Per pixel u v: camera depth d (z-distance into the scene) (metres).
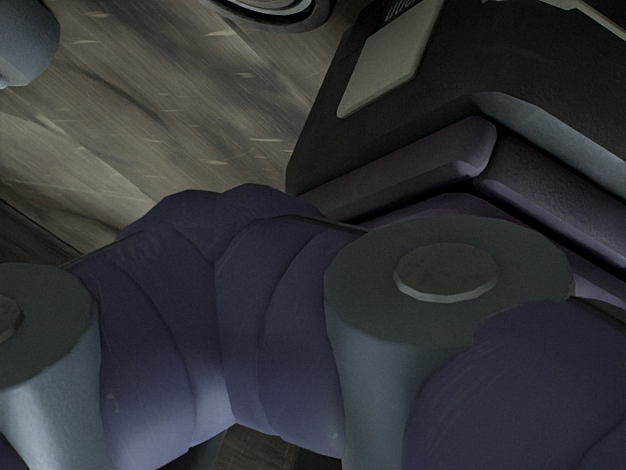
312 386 0.087
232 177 0.472
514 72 0.212
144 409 0.088
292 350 0.088
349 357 0.083
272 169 0.446
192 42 0.369
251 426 0.096
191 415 0.091
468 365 0.077
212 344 0.091
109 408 0.087
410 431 0.079
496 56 0.215
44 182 0.587
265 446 0.840
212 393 0.092
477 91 0.216
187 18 0.355
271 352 0.089
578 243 0.227
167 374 0.089
